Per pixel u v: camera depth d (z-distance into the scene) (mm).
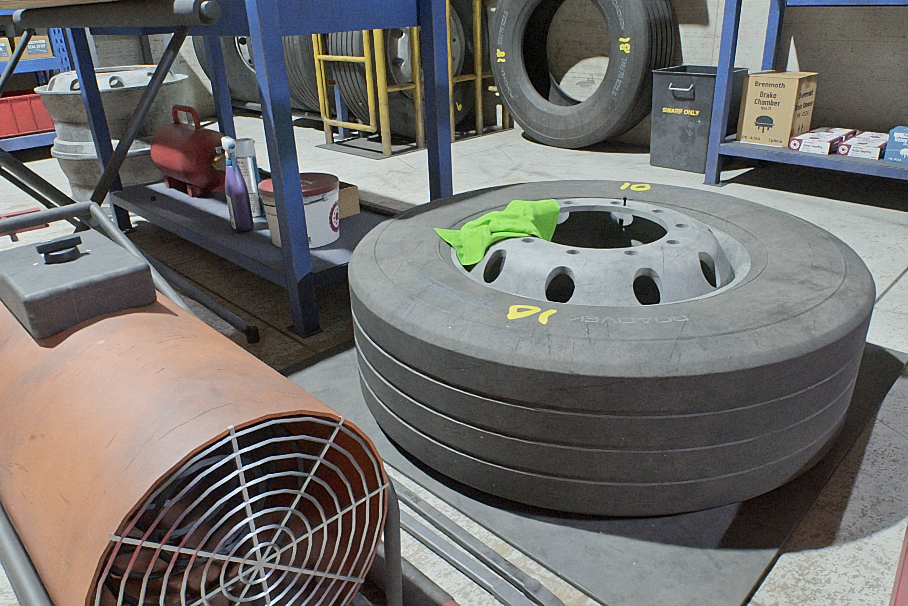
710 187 2829
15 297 732
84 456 576
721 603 898
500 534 1032
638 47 3111
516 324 1005
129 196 2403
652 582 936
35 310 715
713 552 982
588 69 3704
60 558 546
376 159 3531
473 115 4439
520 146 3724
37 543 590
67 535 545
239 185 1925
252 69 4883
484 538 1038
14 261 805
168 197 2369
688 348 933
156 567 807
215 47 2591
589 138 3470
